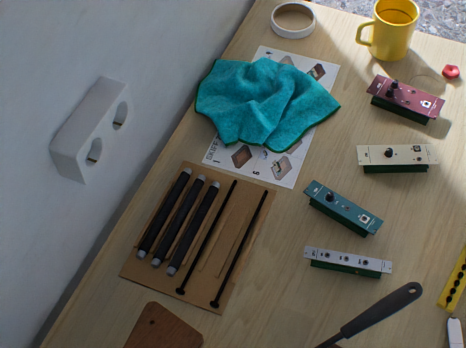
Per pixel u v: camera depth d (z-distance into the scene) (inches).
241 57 46.99
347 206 38.20
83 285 36.67
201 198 39.74
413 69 46.09
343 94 44.80
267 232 38.52
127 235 38.52
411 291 36.21
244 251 37.62
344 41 47.82
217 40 47.03
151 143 41.62
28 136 28.09
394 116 43.59
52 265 34.22
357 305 35.77
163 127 42.67
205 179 40.30
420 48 47.30
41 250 32.55
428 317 35.31
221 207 39.07
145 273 36.88
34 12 25.61
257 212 38.86
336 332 34.88
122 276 36.79
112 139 32.58
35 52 26.56
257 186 40.25
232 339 34.73
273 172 41.01
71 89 30.17
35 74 27.07
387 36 44.44
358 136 42.64
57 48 27.97
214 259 37.35
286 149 41.89
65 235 34.50
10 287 30.88
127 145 38.20
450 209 39.29
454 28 97.53
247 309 35.71
